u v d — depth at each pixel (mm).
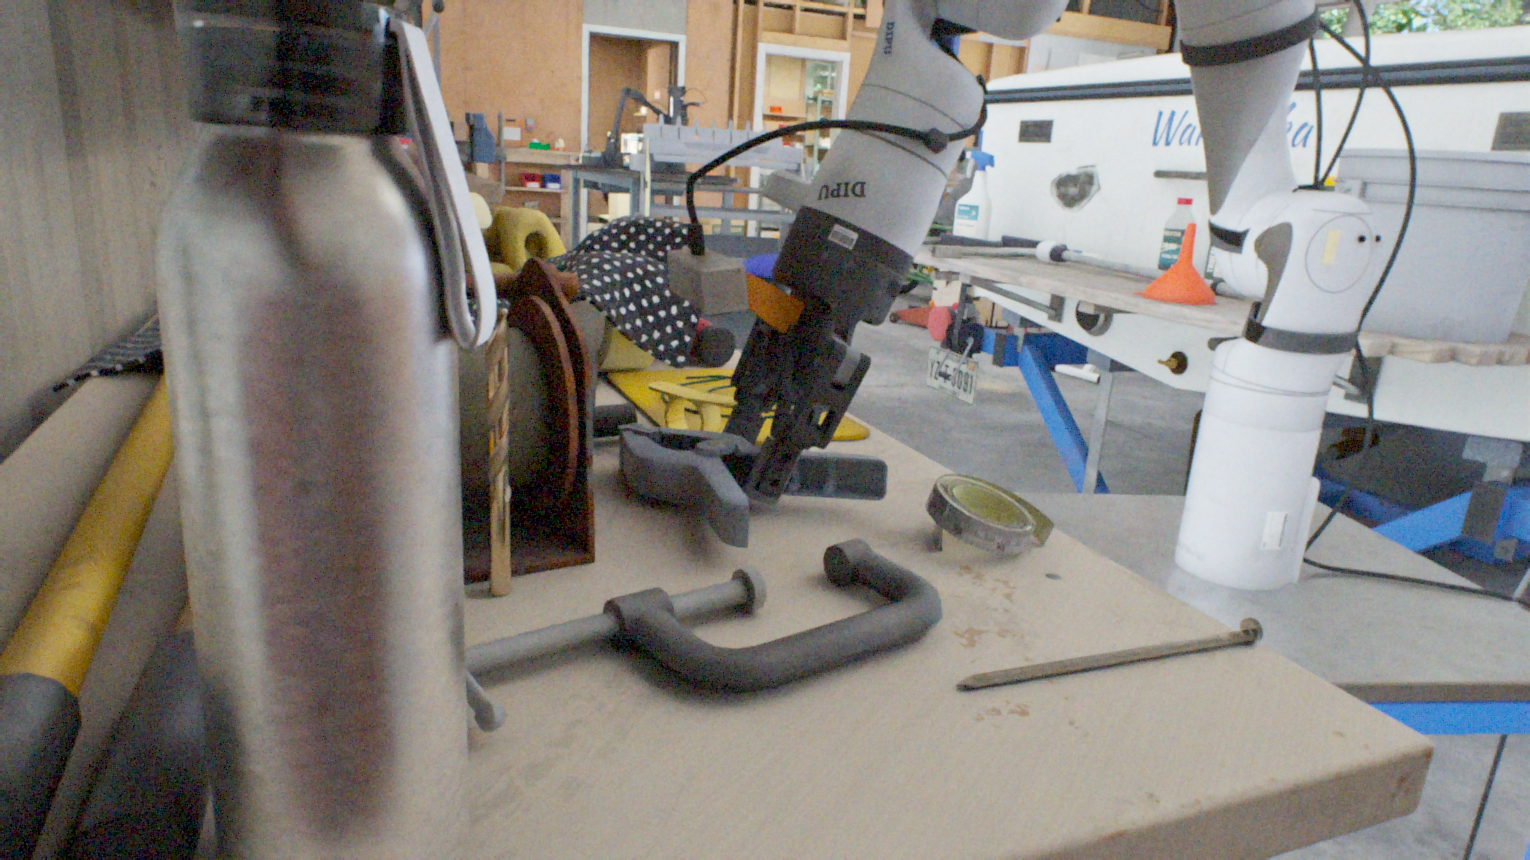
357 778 239
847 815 308
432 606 244
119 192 1160
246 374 207
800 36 9829
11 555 450
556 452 474
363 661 232
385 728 240
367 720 236
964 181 7383
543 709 355
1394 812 373
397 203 217
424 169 221
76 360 935
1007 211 2880
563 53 8987
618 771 322
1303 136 1976
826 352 520
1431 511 1850
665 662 372
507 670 380
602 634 390
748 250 4491
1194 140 2232
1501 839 1538
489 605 432
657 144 3942
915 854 292
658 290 854
